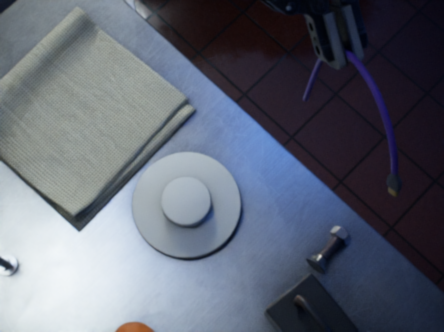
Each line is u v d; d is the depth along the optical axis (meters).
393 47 1.902
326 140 1.830
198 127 0.969
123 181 0.945
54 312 0.901
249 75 1.878
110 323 0.898
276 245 0.926
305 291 0.865
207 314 0.901
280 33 1.911
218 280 0.913
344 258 0.922
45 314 0.900
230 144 0.962
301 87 1.869
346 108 1.854
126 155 0.950
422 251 1.754
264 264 0.919
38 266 0.917
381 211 1.781
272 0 0.468
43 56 0.973
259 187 0.946
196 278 0.914
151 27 1.009
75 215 0.915
